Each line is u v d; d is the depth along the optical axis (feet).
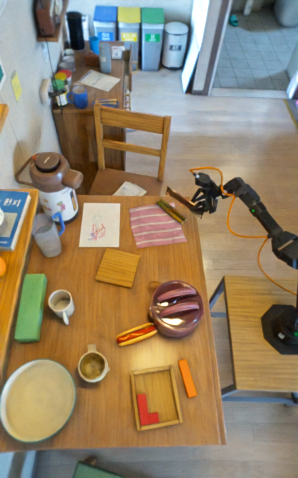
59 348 3.576
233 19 13.339
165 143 5.588
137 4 10.298
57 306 3.828
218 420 3.300
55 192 3.911
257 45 12.536
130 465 4.903
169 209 4.658
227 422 5.274
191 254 4.324
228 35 12.909
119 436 3.123
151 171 8.455
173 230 4.530
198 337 3.704
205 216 7.682
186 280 4.104
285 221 7.687
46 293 3.935
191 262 4.255
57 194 3.950
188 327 3.422
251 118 9.884
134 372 3.421
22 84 4.137
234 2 13.884
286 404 5.355
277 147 9.176
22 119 4.168
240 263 6.992
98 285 4.019
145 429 3.126
